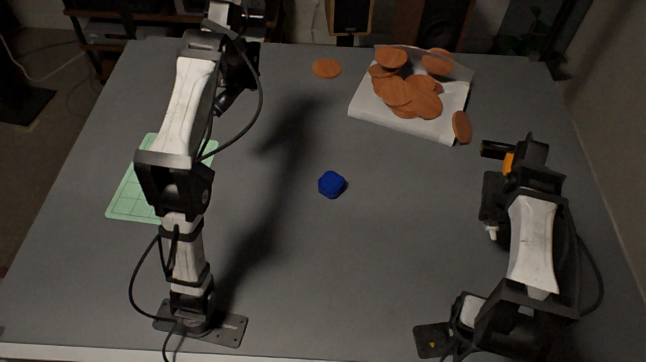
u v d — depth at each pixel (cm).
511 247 68.6
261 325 98.3
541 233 65.4
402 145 132.2
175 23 237.6
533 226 66.2
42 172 213.8
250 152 128.7
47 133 229.0
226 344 94.6
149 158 66.8
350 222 115.3
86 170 122.9
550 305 57.1
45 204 115.7
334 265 107.7
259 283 104.3
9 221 196.8
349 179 123.8
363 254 109.8
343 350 95.6
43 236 110.0
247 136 132.5
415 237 113.2
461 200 120.7
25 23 281.3
